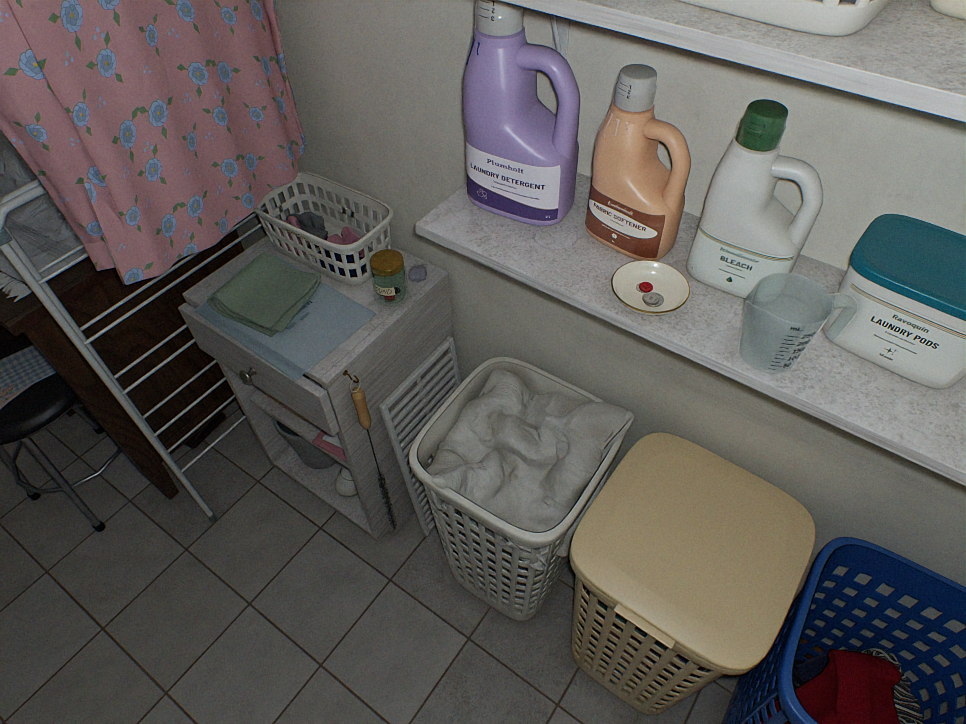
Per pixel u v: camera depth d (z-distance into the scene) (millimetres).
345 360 1169
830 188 774
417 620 1569
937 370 676
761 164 685
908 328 664
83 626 1571
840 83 479
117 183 925
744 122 672
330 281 1309
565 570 1645
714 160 839
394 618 1573
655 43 787
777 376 715
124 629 1565
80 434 1942
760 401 1065
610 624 1135
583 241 873
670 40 532
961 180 687
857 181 751
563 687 1466
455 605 1591
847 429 684
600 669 1375
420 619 1570
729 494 1114
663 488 1123
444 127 1090
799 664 1228
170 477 1747
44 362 1529
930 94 450
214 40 995
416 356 1368
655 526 1077
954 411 681
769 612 986
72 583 1642
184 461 1875
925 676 1177
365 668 1499
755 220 721
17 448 1704
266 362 1195
